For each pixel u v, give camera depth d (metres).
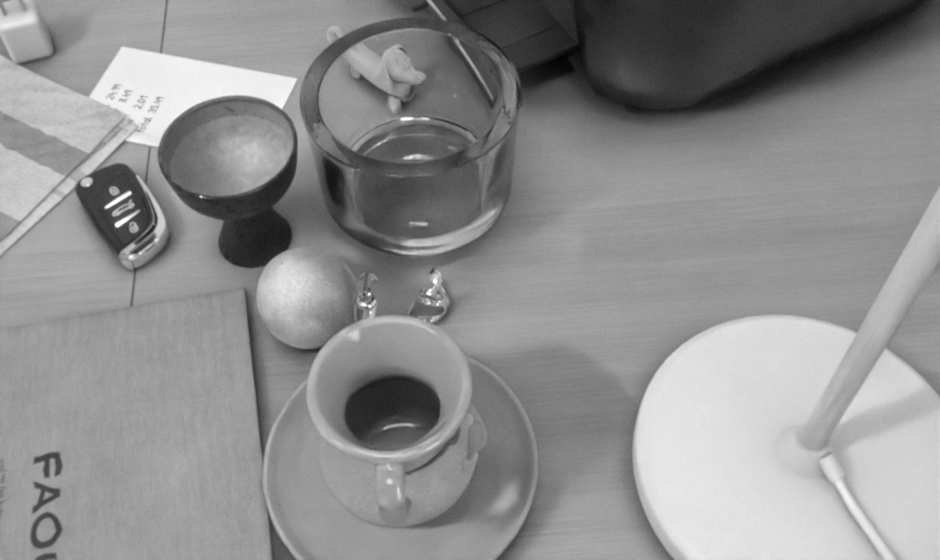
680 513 0.487
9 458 0.526
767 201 0.625
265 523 0.502
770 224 0.615
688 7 0.551
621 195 0.630
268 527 0.500
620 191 0.632
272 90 0.685
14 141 0.659
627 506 0.513
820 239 0.608
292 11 0.733
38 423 0.537
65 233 0.619
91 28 0.725
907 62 0.693
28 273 0.602
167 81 0.692
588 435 0.536
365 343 0.468
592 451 0.531
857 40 0.706
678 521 0.485
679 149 0.651
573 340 0.570
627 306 0.583
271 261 0.547
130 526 0.504
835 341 0.540
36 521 0.506
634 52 0.590
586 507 0.513
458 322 0.578
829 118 0.664
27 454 0.527
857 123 0.661
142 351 0.562
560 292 0.589
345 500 0.479
